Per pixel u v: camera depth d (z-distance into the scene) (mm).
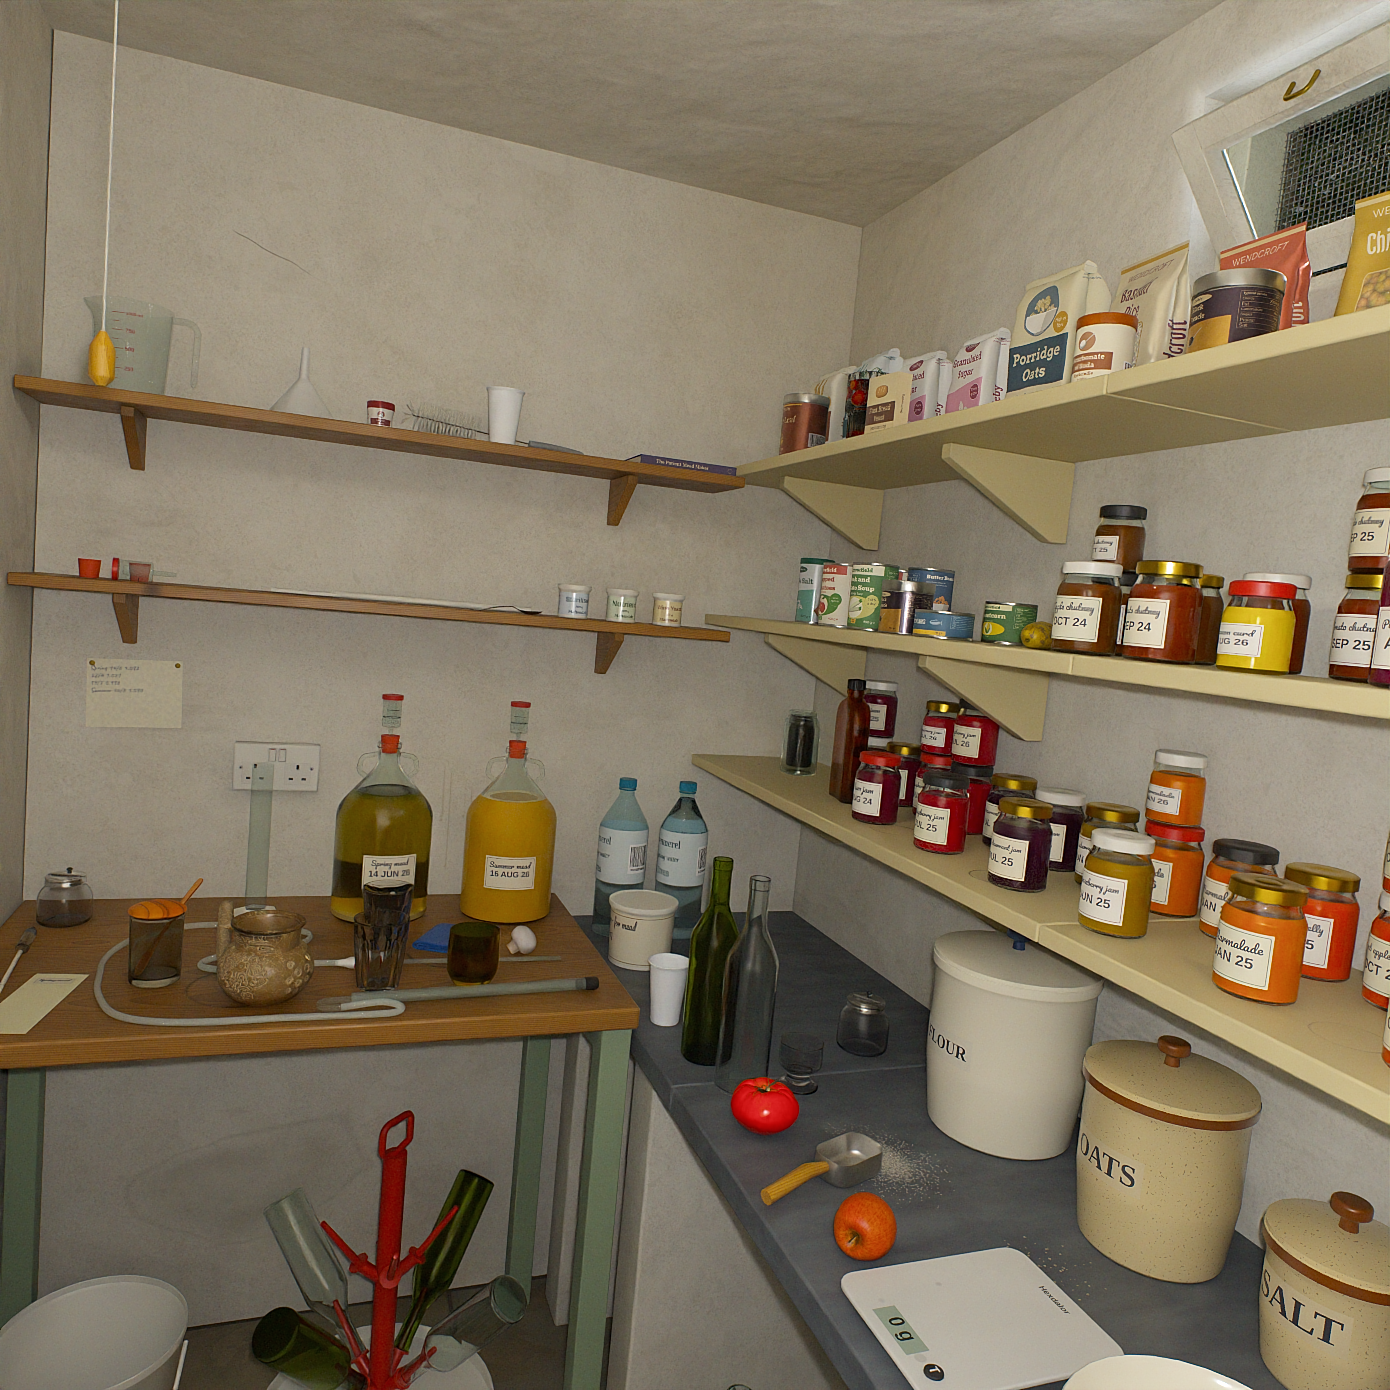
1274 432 1187
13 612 1628
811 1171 1176
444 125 1870
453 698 1993
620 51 1562
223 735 1857
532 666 2040
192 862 1864
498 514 1982
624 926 1837
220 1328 1958
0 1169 1744
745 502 2156
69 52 1663
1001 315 1709
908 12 1395
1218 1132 1046
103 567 1761
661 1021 1605
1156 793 1212
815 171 1921
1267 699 874
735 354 2111
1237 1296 1063
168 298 1749
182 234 1746
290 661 1883
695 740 2179
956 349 1826
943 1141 1328
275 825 1906
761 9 1420
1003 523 1675
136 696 1798
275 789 1864
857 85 1598
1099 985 1300
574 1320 1607
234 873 1891
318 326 1835
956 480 1805
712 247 2069
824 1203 1163
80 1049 1287
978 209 1787
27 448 1651
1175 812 1197
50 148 1668
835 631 1605
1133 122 1448
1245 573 1232
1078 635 1162
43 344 1695
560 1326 2046
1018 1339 942
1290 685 854
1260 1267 1118
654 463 1917
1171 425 1201
